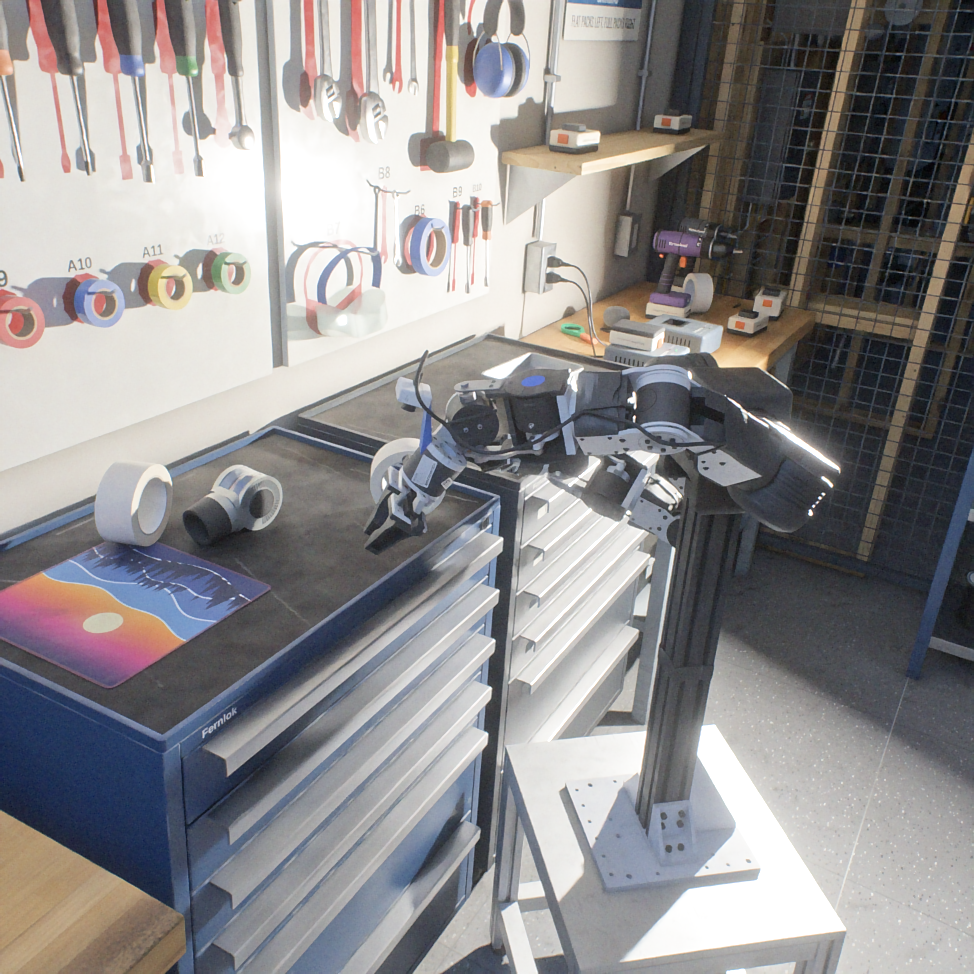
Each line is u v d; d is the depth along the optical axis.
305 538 1.389
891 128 5.559
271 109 1.561
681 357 1.411
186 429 1.579
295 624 1.198
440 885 1.650
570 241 2.645
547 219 2.491
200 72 1.402
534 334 2.567
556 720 2.018
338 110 1.611
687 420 1.024
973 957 2.026
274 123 1.560
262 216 1.576
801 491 1.130
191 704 1.055
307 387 1.817
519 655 1.786
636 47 2.683
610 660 2.219
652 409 1.018
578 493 1.531
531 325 2.572
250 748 1.063
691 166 3.059
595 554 2.013
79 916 0.889
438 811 1.648
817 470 1.124
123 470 1.297
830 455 4.309
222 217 1.504
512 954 1.772
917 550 3.564
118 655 1.123
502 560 1.654
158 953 0.876
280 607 1.229
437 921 1.776
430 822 1.630
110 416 1.418
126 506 1.275
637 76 2.739
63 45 1.175
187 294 1.432
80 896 0.908
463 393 1.092
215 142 1.456
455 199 2.057
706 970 1.433
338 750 1.298
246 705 1.093
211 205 1.479
